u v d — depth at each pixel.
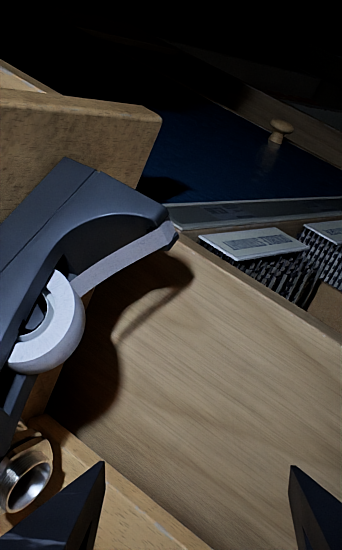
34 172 0.451
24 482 0.538
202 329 0.548
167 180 0.679
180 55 1.530
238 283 0.531
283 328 0.517
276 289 0.624
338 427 0.504
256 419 0.533
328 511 0.219
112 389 0.591
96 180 0.448
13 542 0.203
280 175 0.873
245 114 1.471
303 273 0.638
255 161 0.888
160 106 0.958
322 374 0.506
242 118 1.110
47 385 0.581
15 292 0.428
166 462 0.572
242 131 1.021
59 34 1.143
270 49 2.253
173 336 0.560
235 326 0.535
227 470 0.547
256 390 0.531
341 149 1.384
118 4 1.685
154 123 0.517
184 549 0.524
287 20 2.244
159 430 0.573
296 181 0.878
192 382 0.555
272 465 0.529
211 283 0.541
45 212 0.445
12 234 0.444
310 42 2.411
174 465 0.569
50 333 0.433
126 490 0.553
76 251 0.454
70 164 0.458
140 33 1.525
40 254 0.434
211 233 0.609
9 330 0.423
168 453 0.571
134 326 0.576
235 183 0.762
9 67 0.578
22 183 0.448
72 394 0.611
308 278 0.663
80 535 0.219
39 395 0.579
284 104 1.431
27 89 0.559
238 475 0.543
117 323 0.584
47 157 0.453
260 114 1.456
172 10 1.832
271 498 0.532
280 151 1.000
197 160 0.785
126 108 0.502
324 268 0.735
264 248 0.628
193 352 0.553
